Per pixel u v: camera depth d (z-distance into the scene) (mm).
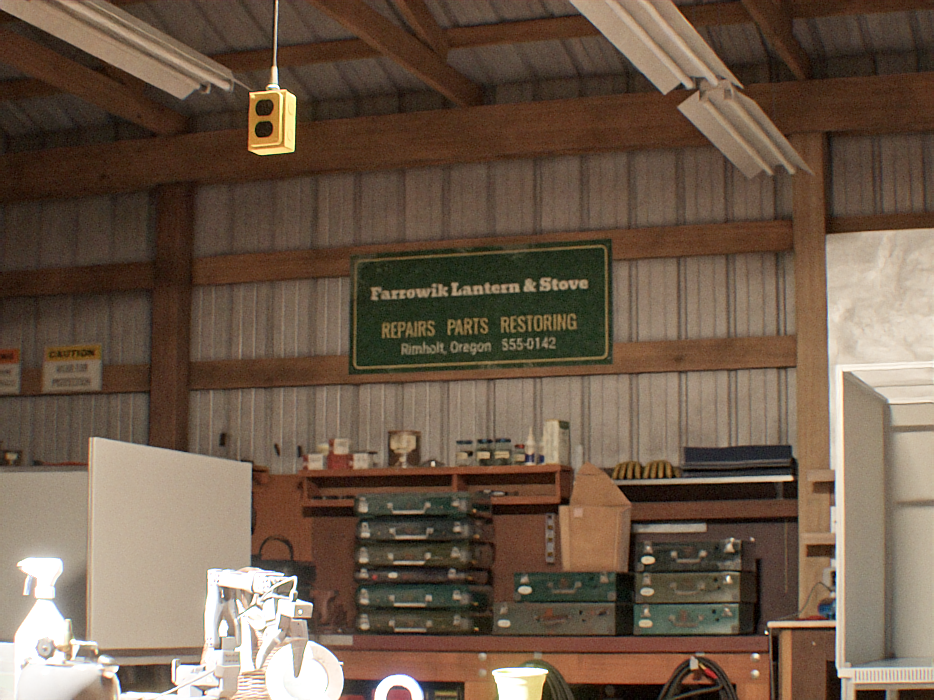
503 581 8761
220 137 9399
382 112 9355
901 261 8241
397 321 9134
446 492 8308
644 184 8849
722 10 8317
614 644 7884
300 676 3365
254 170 9308
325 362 9236
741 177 8694
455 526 8261
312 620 8698
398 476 8992
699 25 8365
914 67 8481
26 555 8467
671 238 8731
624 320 8795
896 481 7194
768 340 8513
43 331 9858
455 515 8284
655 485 8579
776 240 8561
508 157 9056
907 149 8447
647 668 7853
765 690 7672
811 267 8348
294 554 9134
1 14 8902
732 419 8580
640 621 7979
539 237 8949
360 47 8896
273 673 3314
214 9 8822
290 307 9382
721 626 7864
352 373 9178
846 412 6394
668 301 8736
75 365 9716
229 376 9404
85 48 6005
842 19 8337
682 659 7808
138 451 7233
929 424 7178
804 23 8401
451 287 9063
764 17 7566
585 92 9029
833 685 8158
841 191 8526
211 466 7794
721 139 7265
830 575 8043
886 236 8278
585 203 8955
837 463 6180
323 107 9469
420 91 9292
